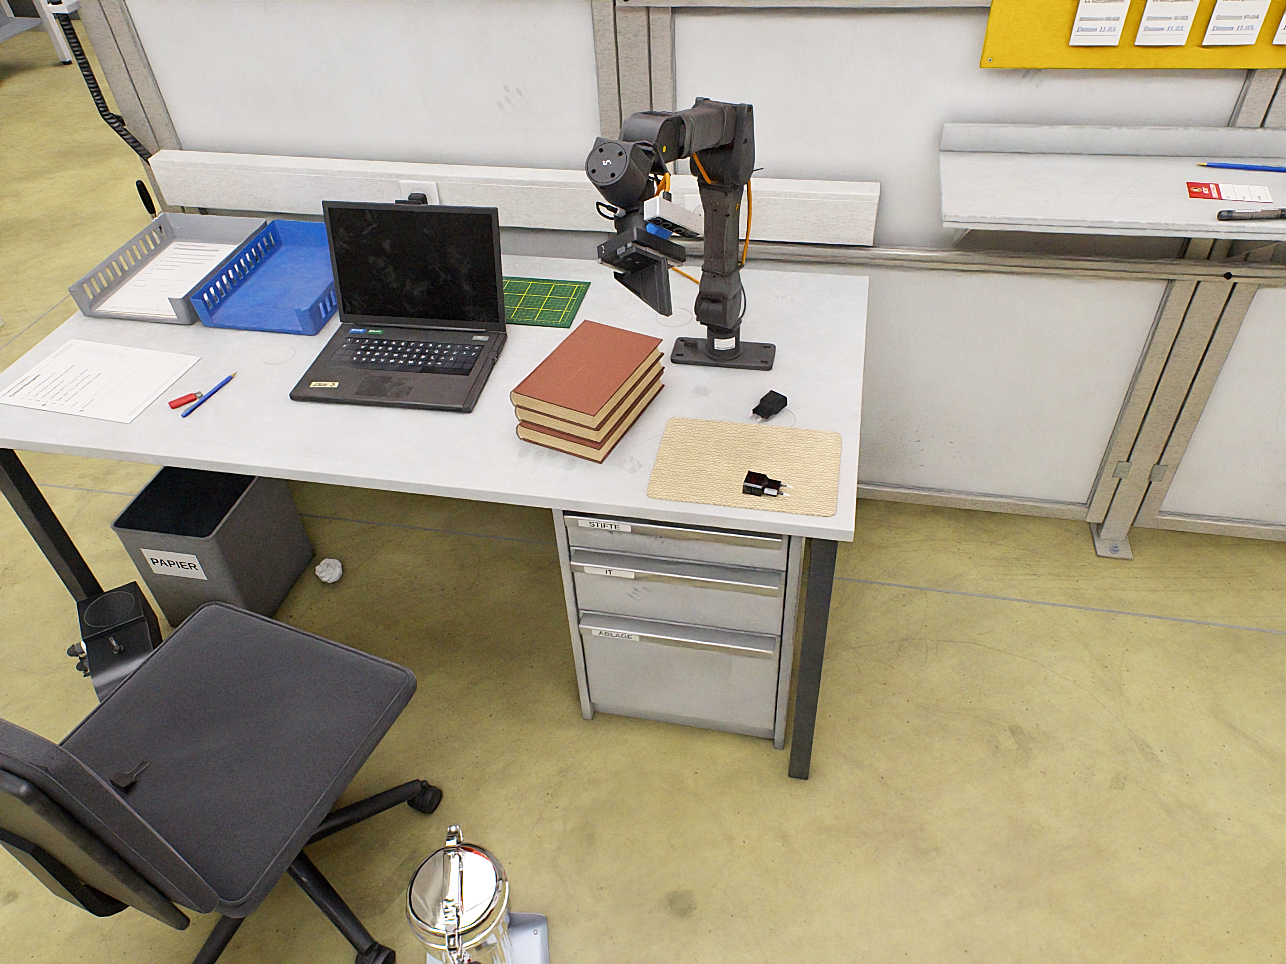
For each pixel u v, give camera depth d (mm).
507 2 1825
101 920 1776
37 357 1858
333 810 1914
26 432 1677
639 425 1610
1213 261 1847
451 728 2043
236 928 1665
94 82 2074
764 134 1886
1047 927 1681
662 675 1885
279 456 1594
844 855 1792
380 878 1803
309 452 1598
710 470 1510
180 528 2301
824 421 1594
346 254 1802
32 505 1850
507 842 1843
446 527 2514
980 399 2185
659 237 1232
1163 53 1603
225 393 1739
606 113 1906
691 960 1665
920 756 1940
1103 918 1689
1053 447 2231
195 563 2097
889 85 1779
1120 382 2085
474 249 1752
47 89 5258
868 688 2068
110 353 1855
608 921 1721
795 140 1882
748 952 1670
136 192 4207
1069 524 2412
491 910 1426
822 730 1995
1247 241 1758
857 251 1955
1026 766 1913
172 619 2268
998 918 1696
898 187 1901
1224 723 1969
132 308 1970
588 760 1968
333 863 1831
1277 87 1649
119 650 1884
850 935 1684
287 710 1549
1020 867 1762
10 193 4248
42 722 2113
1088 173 1702
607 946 1689
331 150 2111
